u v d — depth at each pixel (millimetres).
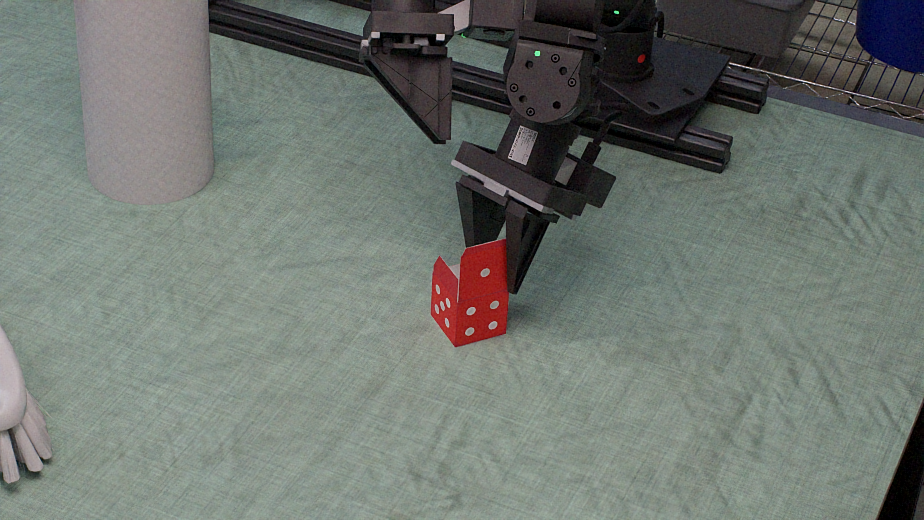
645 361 1698
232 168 1912
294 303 1741
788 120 2033
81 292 1740
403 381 1660
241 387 1644
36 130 1950
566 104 1547
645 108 1951
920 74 3293
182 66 1781
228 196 1872
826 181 1942
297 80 2052
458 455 1587
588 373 1681
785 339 1732
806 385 1681
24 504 1518
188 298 1740
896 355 1721
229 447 1582
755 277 1806
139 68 1763
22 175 1885
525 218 1650
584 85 1567
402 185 1901
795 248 1846
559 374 1678
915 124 2044
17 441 1527
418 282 1775
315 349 1690
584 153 1715
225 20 2104
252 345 1690
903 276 1818
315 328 1713
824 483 1581
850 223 1884
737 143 1992
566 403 1647
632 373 1683
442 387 1656
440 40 1655
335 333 1709
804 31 3712
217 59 2079
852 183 1942
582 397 1654
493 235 1703
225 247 1805
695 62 2050
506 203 1620
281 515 1521
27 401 1565
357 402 1635
